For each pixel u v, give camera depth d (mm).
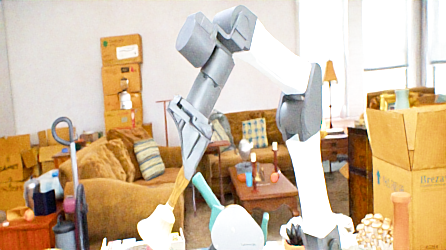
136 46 5679
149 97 6221
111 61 5702
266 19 6047
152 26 6109
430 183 1166
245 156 4785
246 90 6165
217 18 837
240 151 4788
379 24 6023
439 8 5571
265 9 6032
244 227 1336
